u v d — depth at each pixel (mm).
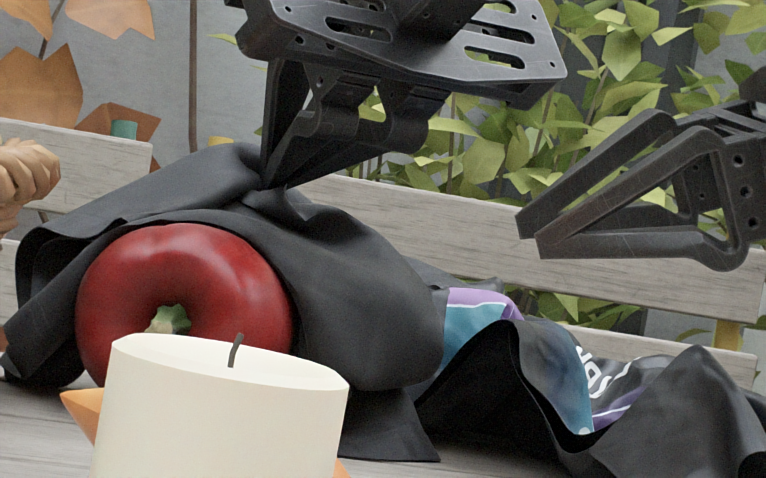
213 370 481
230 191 939
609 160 925
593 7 1848
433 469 913
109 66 2096
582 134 1824
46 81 1989
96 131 2014
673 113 2213
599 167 925
